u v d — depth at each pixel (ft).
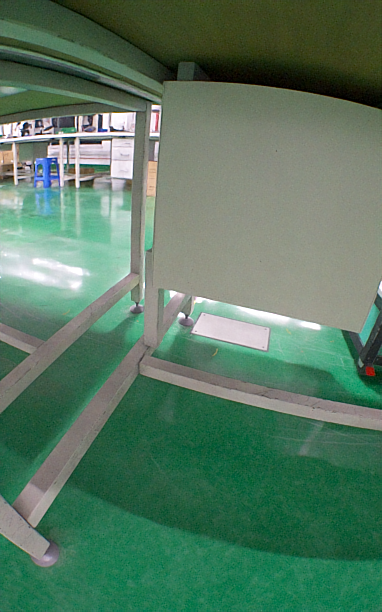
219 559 1.308
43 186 12.861
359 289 1.491
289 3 0.554
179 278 1.788
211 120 1.333
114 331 3.281
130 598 1.029
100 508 1.524
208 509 1.615
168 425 2.223
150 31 0.879
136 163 2.850
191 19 0.759
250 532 1.476
